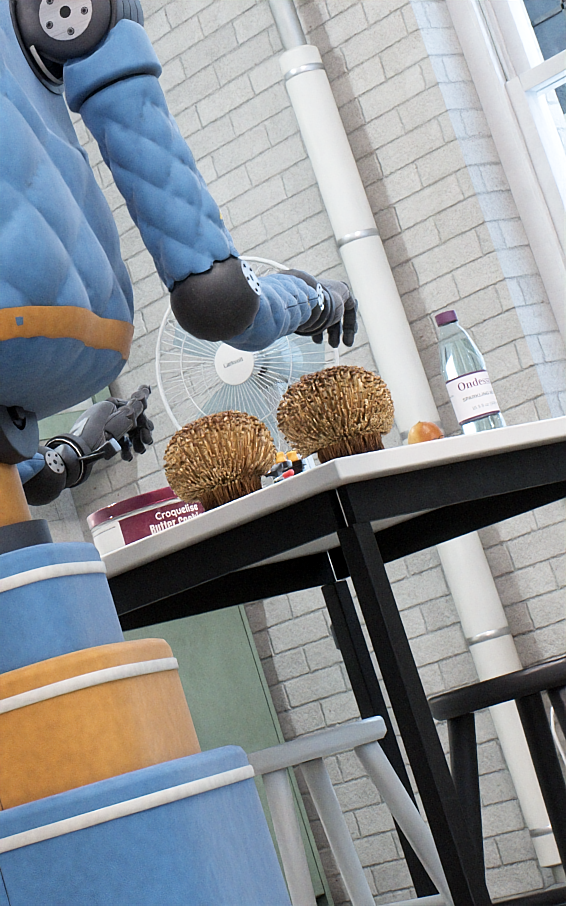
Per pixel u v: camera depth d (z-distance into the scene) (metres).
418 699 2.990
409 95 5.921
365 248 5.914
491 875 5.853
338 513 3.074
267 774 3.554
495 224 5.777
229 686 6.246
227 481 3.249
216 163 6.445
